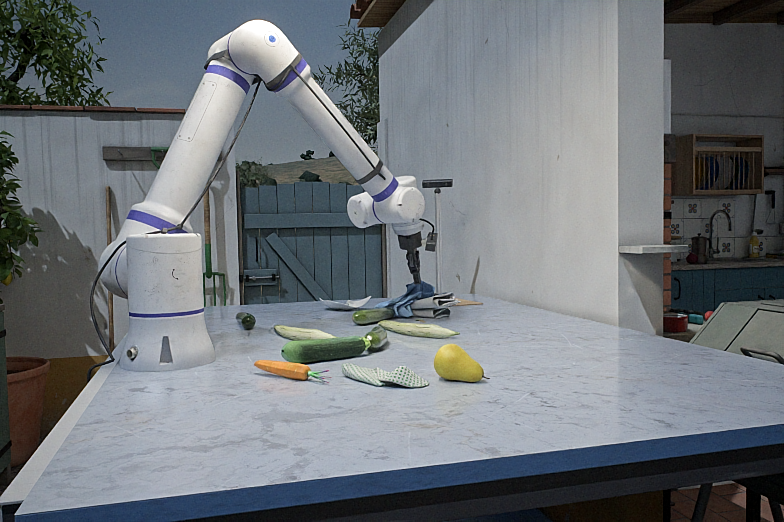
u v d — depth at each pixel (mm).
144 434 952
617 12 1879
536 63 2353
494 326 1911
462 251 3118
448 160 3262
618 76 1888
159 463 831
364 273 4415
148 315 1400
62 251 3915
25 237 3657
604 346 1564
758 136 4799
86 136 3919
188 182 1632
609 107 1931
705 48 4948
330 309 2398
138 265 1400
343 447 878
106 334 3996
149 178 4017
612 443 872
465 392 1156
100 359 3994
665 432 913
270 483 758
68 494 738
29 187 3856
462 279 3130
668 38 4866
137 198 4005
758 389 1136
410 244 2089
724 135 4727
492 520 2153
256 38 1594
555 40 2219
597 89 1988
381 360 1452
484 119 2816
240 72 1699
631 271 1927
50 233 3894
